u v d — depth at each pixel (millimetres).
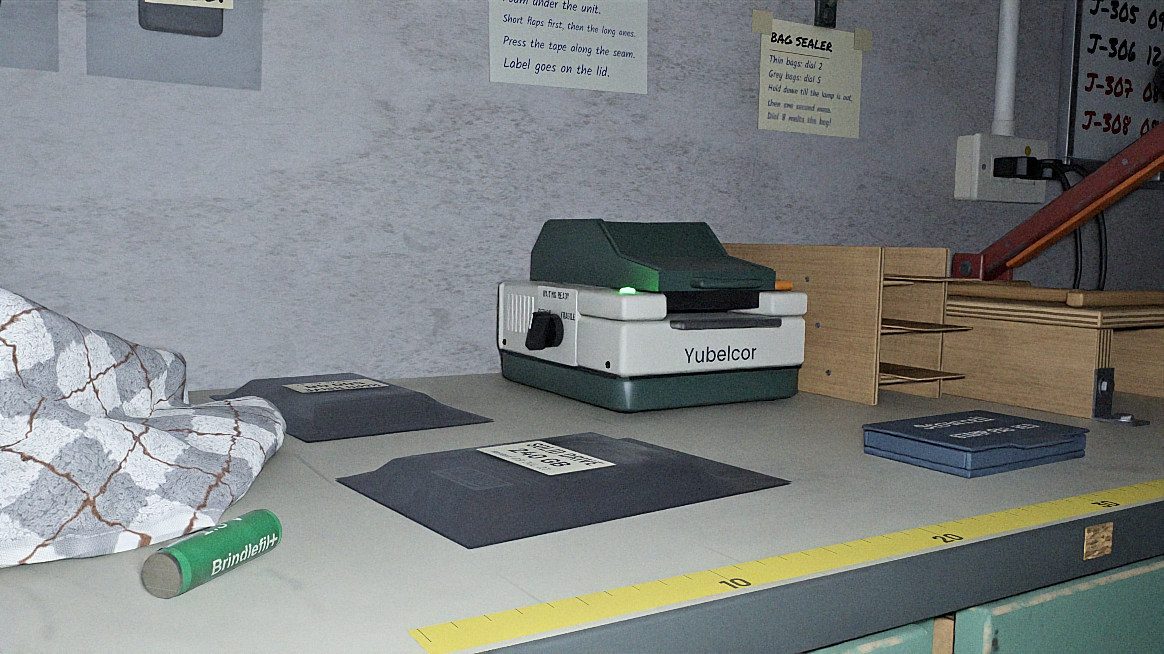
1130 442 538
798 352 646
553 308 640
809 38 914
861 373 650
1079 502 407
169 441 359
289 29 671
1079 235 966
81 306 620
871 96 966
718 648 288
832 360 672
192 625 262
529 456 415
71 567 305
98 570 303
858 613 318
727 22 865
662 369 589
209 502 342
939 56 1011
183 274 650
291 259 686
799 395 681
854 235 970
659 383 589
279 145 674
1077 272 969
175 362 428
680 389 597
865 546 342
